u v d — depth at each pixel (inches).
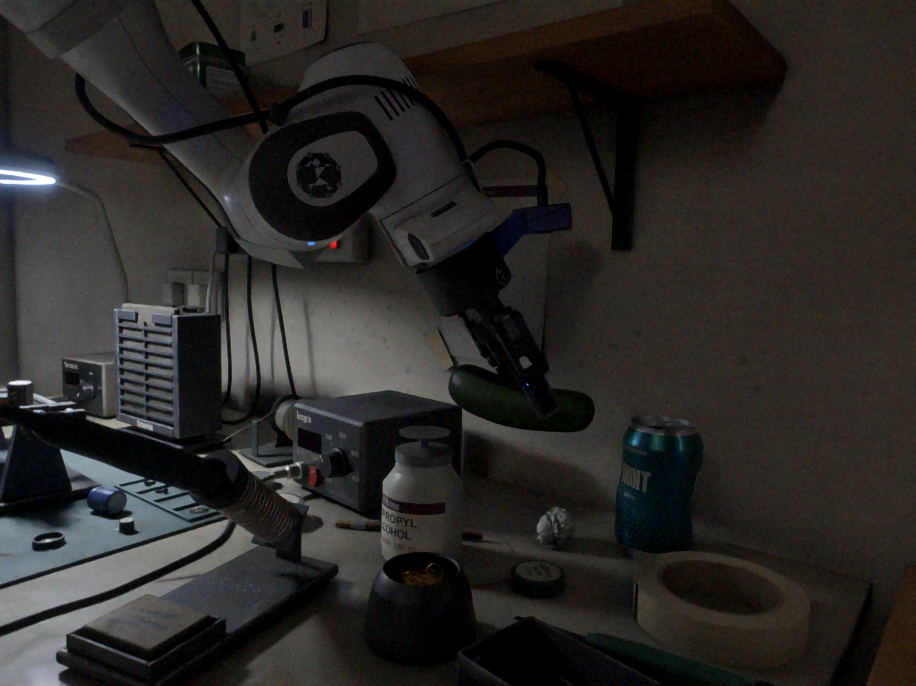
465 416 31.92
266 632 16.94
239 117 19.19
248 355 42.88
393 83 20.22
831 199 21.69
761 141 22.90
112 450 13.95
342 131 19.42
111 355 41.51
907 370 20.70
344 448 25.25
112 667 14.52
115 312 34.43
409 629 15.65
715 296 24.21
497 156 29.79
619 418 26.90
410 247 21.51
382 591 16.15
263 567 19.52
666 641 16.87
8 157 25.83
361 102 20.30
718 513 24.65
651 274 25.67
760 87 22.81
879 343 21.12
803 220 22.25
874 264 21.06
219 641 15.66
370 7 34.04
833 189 21.64
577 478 28.29
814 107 21.83
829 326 21.97
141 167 50.04
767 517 23.57
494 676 13.43
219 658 15.77
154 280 49.90
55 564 20.11
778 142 22.57
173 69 21.61
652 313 25.74
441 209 20.70
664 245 25.27
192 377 32.12
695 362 24.82
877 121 20.77
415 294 33.44
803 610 16.86
